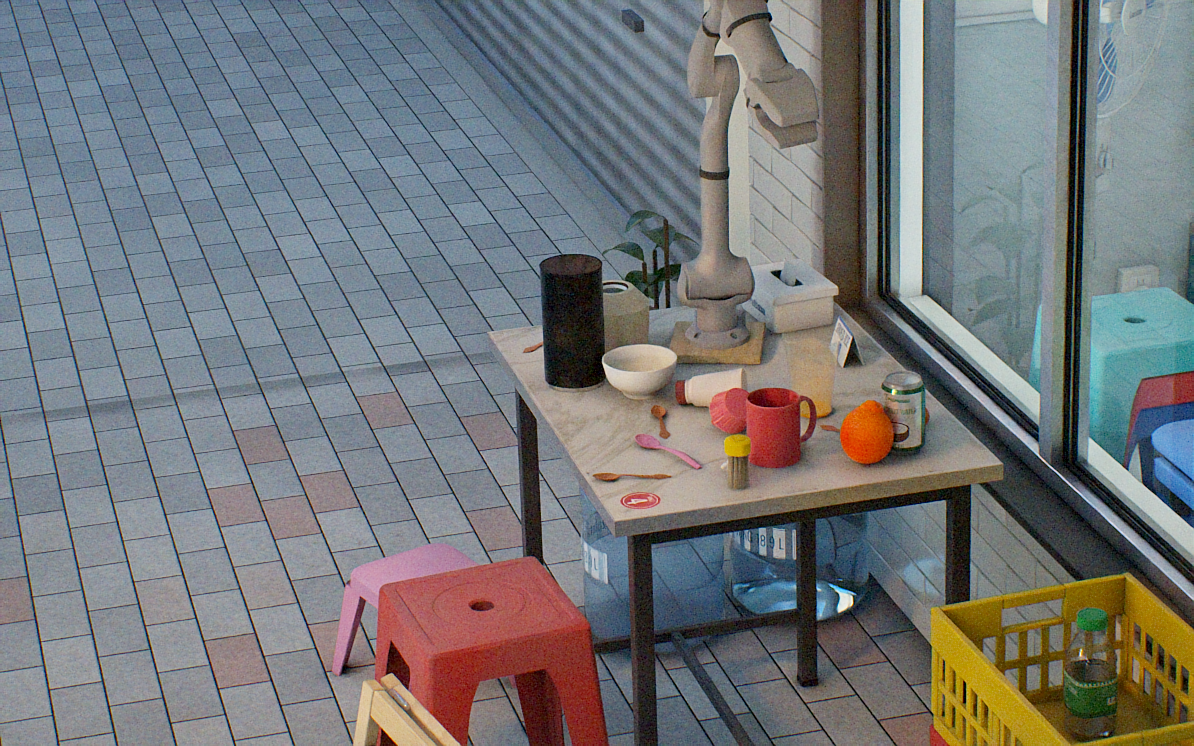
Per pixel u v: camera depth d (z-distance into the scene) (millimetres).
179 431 6220
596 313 4387
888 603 5294
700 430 4249
